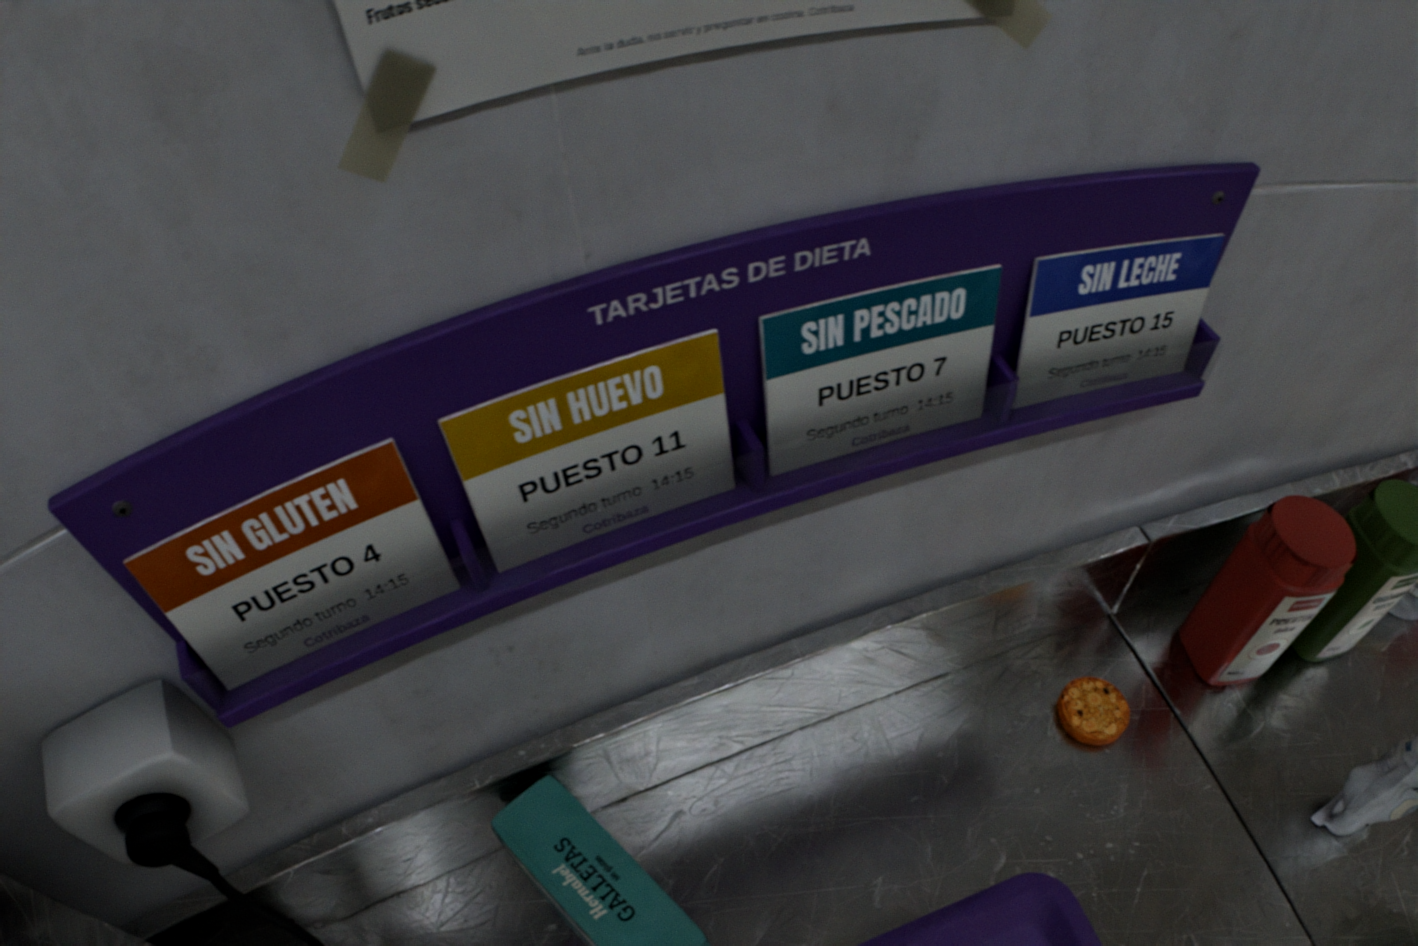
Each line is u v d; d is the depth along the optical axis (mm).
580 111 239
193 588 334
